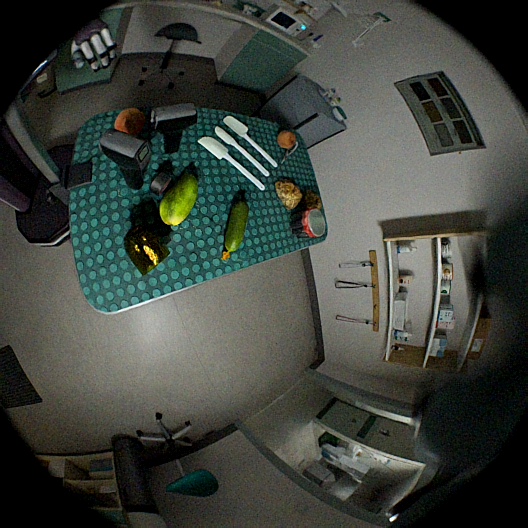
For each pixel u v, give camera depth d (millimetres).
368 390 1248
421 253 902
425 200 783
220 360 1239
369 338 1392
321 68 858
